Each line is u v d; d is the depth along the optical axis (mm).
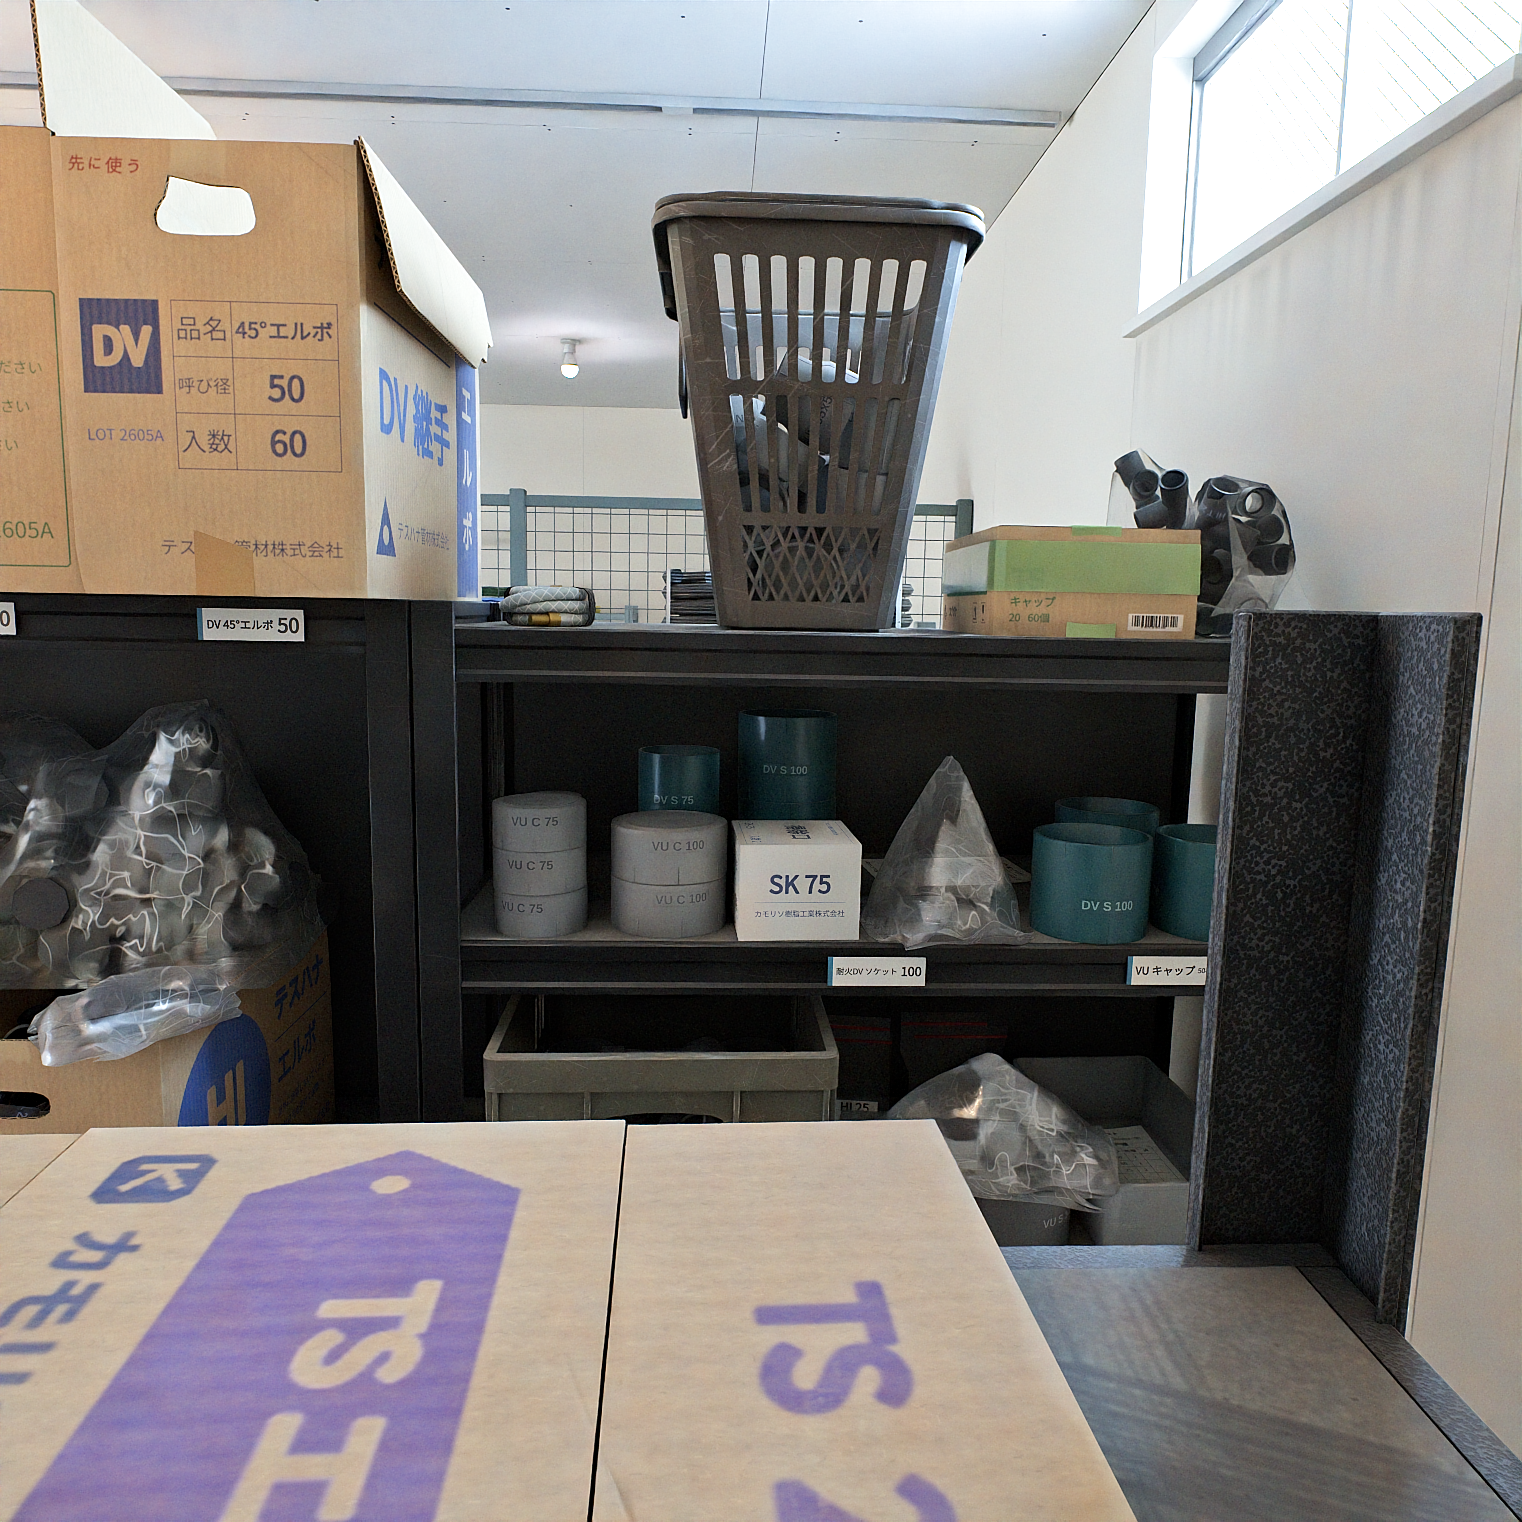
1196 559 1102
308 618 1053
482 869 1518
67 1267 228
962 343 3120
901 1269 234
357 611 1051
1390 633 278
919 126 2237
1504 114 971
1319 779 290
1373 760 285
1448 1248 1026
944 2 1778
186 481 943
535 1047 1401
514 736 1495
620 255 3102
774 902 1124
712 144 2345
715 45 1929
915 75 2024
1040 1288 282
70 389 931
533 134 2310
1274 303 1372
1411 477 1097
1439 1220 1040
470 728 1491
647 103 2122
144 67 1057
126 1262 230
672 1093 1116
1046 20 1825
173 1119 1039
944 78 2033
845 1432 187
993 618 1111
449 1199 258
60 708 1463
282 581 958
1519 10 1089
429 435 1139
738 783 1380
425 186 2611
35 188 949
